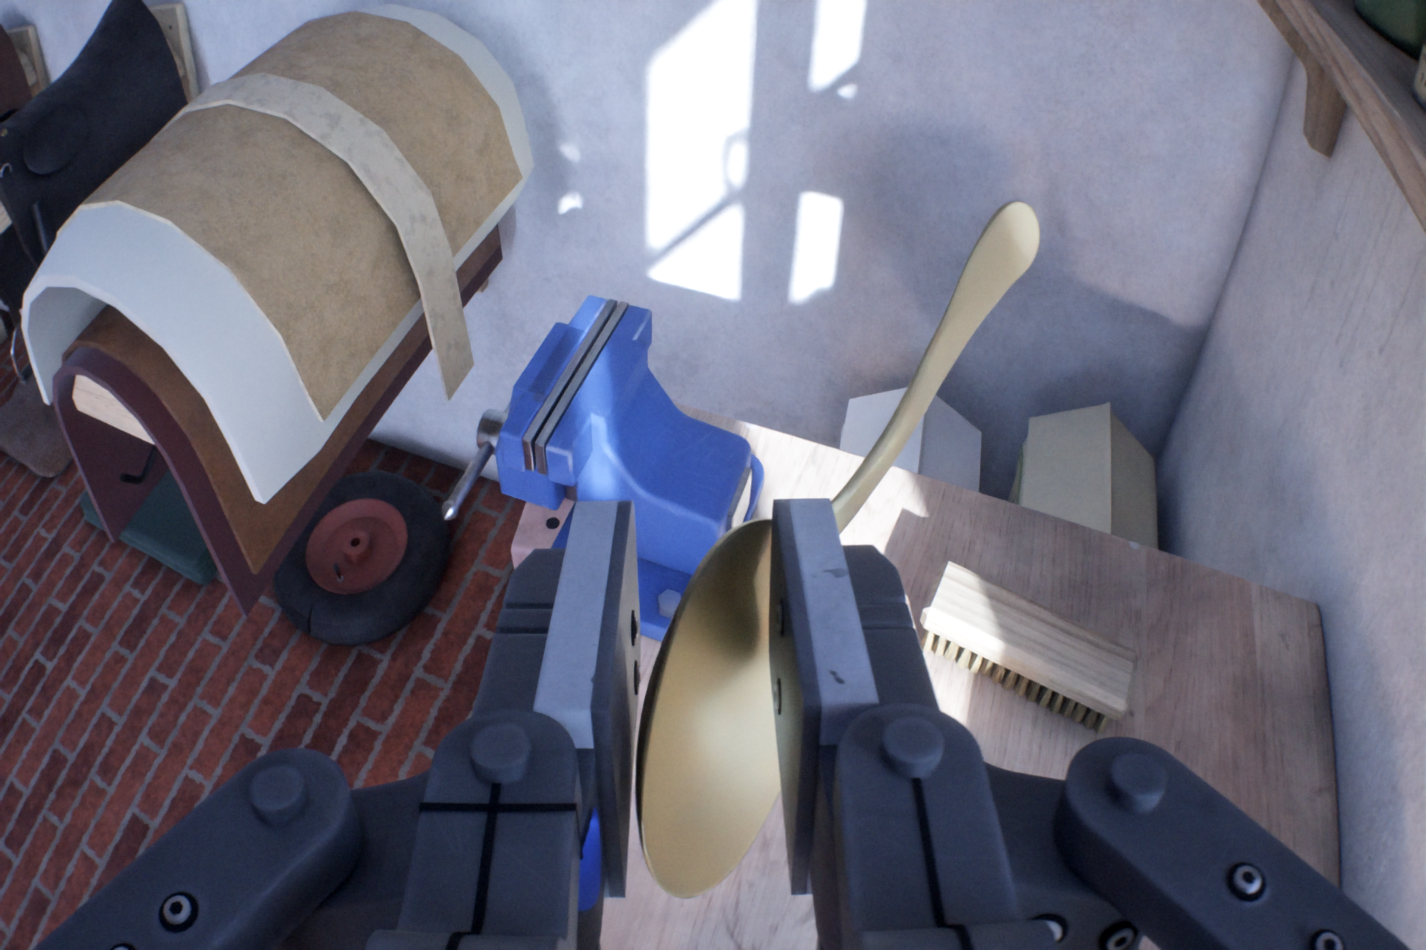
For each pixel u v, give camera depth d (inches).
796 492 28.52
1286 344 33.71
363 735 60.56
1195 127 39.57
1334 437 27.49
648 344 26.20
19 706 57.82
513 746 2.70
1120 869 2.34
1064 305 49.15
